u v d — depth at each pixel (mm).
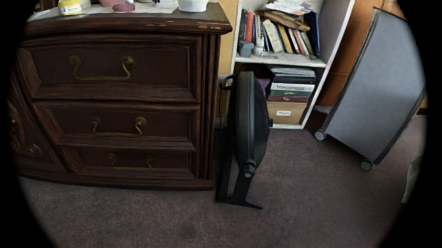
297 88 1151
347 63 1356
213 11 564
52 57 505
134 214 788
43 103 558
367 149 1015
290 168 1060
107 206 801
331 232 769
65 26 421
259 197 904
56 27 419
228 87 724
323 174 1035
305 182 987
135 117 647
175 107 595
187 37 474
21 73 511
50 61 512
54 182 848
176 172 856
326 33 1044
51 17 458
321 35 1095
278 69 1078
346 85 998
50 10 558
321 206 875
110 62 532
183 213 815
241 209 850
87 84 565
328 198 912
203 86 585
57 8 603
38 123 639
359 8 1105
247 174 646
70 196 810
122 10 482
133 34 463
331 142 1258
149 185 871
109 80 567
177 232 747
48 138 696
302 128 1350
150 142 707
